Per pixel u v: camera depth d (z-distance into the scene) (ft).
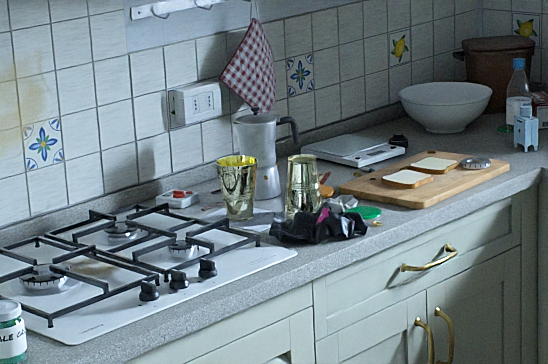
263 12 10.823
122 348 7.569
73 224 9.367
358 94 11.817
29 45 9.171
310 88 11.341
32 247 9.177
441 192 9.782
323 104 11.496
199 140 10.485
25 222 9.354
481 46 12.029
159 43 10.063
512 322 10.739
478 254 10.232
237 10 10.605
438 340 10.024
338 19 11.463
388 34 11.987
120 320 7.819
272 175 10.022
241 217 9.519
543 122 11.576
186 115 10.177
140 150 10.053
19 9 9.064
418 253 9.708
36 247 9.168
